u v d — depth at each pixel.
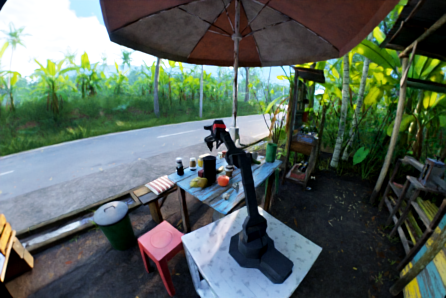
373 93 3.038
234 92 1.137
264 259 0.463
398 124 1.327
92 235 1.110
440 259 0.316
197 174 1.215
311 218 1.571
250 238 0.513
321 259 1.030
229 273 0.451
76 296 0.535
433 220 0.535
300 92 2.041
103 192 1.753
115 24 0.772
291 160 3.121
